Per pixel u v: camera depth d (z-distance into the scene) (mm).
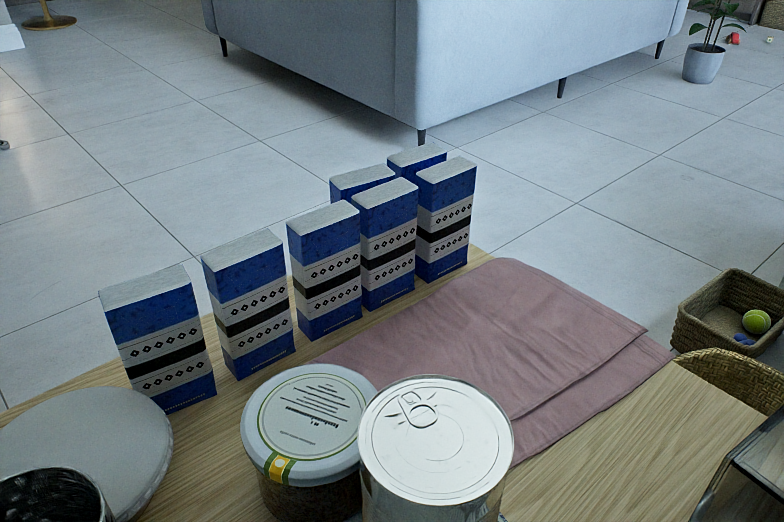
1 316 1631
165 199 2145
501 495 287
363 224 472
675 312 1671
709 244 1946
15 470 346
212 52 3521
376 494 275
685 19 4232
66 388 449
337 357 470
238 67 3310
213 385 438
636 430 423
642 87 3116
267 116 2760
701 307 1606
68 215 2051
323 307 479
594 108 2877
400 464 275
